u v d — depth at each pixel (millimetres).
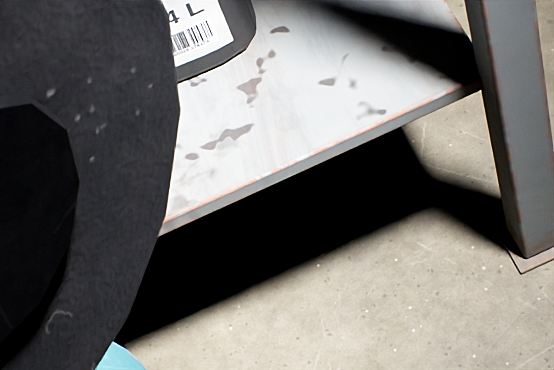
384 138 1203
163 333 1147
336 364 1095
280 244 1168
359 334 1104
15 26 54
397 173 1180
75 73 58
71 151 59
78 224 62
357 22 999
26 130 56
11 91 55
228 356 1121
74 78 58
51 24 56
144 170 65
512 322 1079
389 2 1002
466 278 1109
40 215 58
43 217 59
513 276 1101
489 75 915
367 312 1114
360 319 1112
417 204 1158
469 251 1122
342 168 1196
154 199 67
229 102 986
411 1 998
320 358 1101
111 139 62
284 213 1184
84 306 64
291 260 1157
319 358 1101
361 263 1140
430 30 979
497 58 890
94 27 58
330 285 1135
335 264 1145
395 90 958
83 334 65
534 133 970
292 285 1144
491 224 1131
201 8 951
